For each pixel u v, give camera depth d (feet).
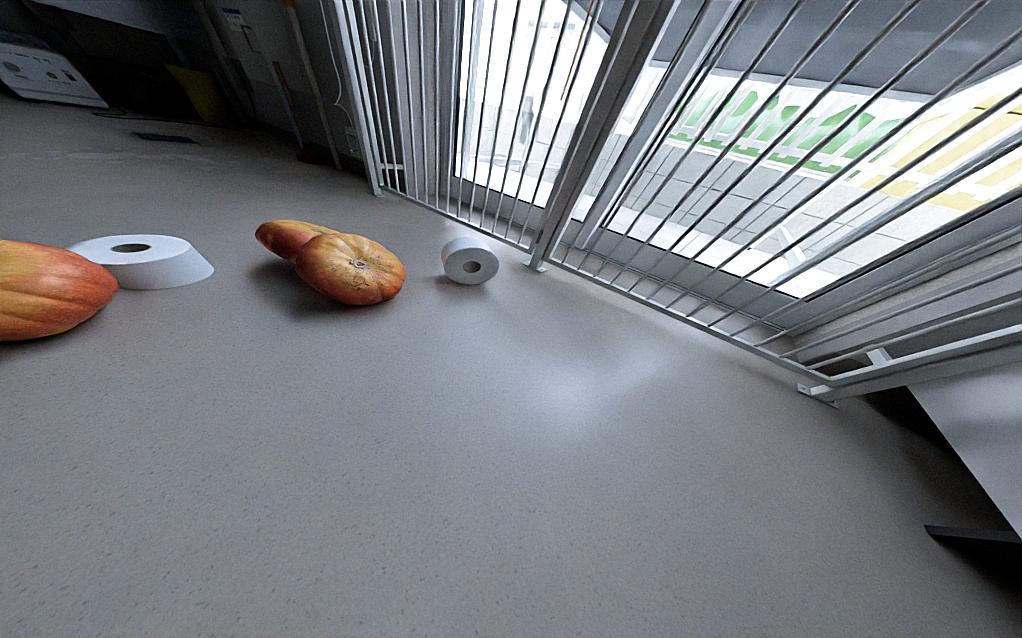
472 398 1.268
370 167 3.099
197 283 1.512
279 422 1.011
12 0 3.698
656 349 1.905
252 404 1.043
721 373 1.831
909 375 1.449
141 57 4.634
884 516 1.206
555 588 0.795
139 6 3.539
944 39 0.882
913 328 1.637
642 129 2.211
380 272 1.515
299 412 1.055
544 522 0.924
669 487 1.113
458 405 1.223
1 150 2.329
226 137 4.250
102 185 2.192
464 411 1.204
